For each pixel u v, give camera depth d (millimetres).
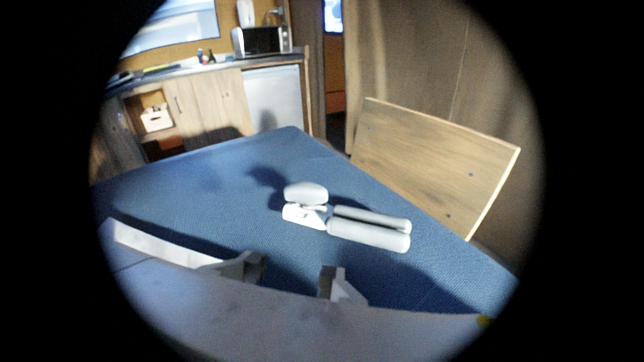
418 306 201
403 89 1271
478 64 830
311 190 287
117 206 355
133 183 423
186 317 56
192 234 298
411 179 465
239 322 59
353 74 1489
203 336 50
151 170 466
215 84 1495
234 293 72
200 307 62
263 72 1701
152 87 1293
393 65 1275
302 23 1923
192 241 287
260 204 351
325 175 417
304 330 59
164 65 1556
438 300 203
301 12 1869
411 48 1121
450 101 1018
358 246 272
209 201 363
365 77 1450
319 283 109
